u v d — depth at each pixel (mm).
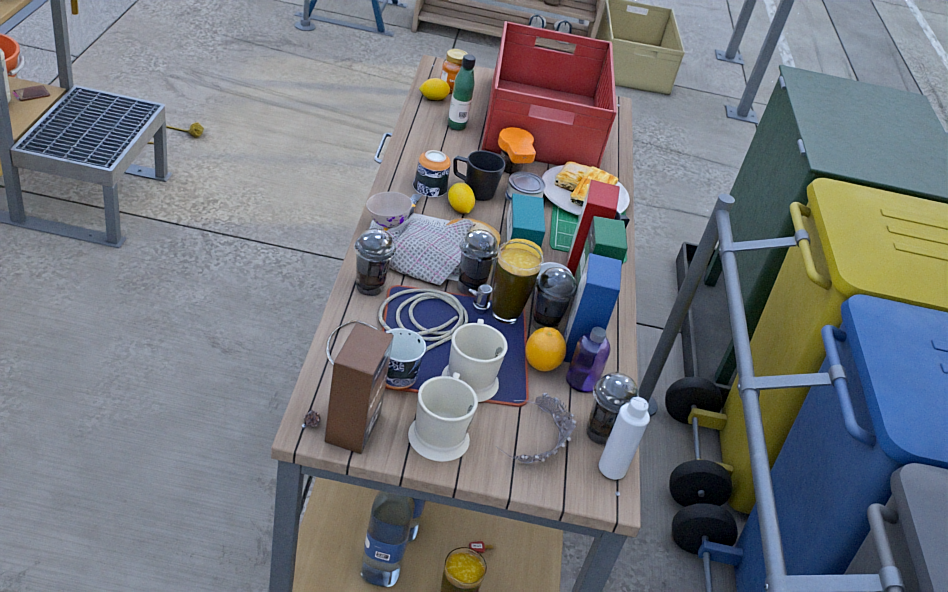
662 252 3625
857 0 6221
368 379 1456
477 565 1949
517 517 1594
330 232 3386
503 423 1671
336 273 3216
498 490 1555
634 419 1526
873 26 5894
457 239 2007
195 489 2454
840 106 2841
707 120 4540
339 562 2059
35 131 3062
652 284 3457
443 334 1814
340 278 1904
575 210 2216
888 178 2538
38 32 4153
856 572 1772
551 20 4936
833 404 2029
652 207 3861
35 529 2291
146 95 3896
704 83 4856
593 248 1809
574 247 1974
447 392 1616
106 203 3040
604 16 4858
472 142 2398
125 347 2798
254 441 2606
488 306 1880
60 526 2309
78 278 2992
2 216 3156
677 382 2866
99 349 2775
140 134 3139
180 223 3288
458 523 2189
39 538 2275
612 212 1903
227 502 2439
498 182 2184
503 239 2097
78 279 2989
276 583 1808
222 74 4130
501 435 1649
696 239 3732
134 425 2581
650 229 3734
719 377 3063
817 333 2215
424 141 2364
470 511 2221
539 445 1645
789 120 2804
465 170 2291
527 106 2280
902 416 1755
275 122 3896
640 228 3728
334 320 1806
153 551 2297
